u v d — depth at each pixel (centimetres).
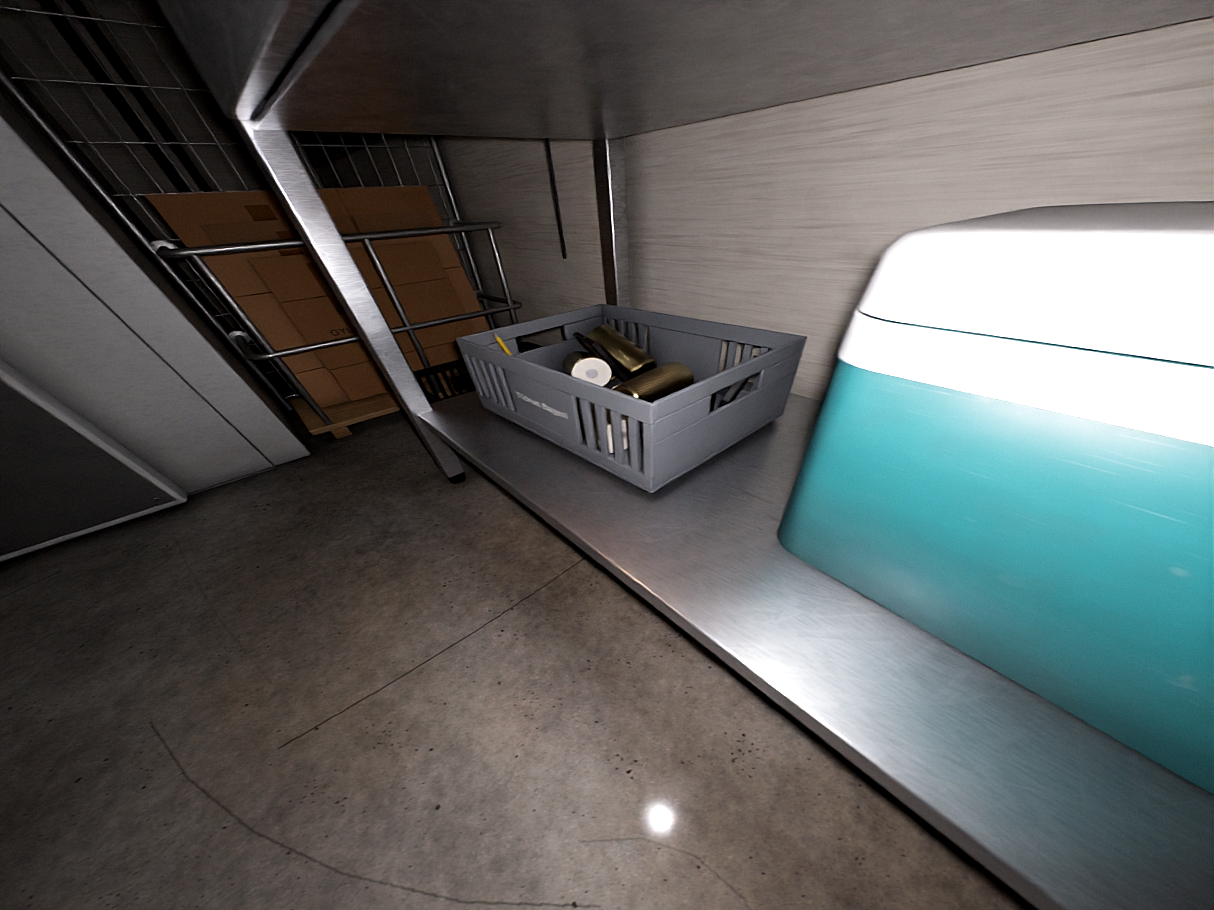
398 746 44.6
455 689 49.6
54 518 73.0
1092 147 37.0
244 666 53.7
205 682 52.1
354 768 43.0
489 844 37.3
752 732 43.9
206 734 46.7
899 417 24.0
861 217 52.3
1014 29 27.5
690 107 45.4
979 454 21.9
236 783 42.5
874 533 30.3
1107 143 36.4
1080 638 23.4
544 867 35.8
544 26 22.4
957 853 35.1
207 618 60.6
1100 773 24.1
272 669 53.1
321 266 53.3
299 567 68.4
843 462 28.8
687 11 21.7
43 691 52.3
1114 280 15.2
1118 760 24.5
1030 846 21.6
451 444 64.9
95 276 64.8
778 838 36.6
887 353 22.4
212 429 85.4
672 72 32.1
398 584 64.1
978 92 39.9
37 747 46.6
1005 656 27.8
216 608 62.1
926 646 31.2
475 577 64.5
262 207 93.0
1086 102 35.9
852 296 58.4
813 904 33.1
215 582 66.6
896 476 26.3
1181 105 32.9
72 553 74.6
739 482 50.1
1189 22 30.9
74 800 42.0
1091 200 38.8
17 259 59.4
